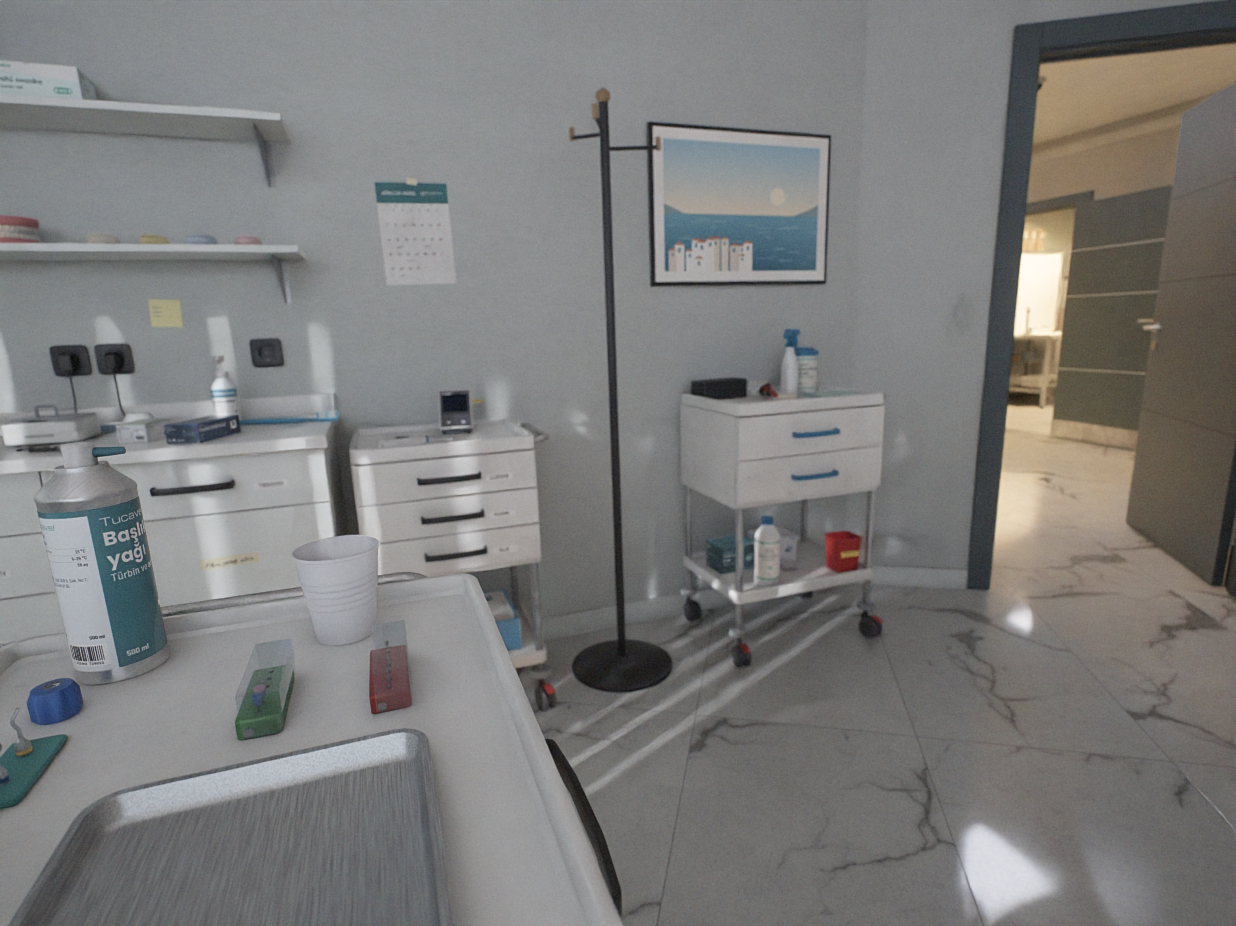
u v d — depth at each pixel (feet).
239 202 6.111
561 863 1.081
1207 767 5.395
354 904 1.023
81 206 5.727
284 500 5.272
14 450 4.963
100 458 4.716
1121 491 13.639
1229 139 8.824
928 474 8.870
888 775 5.426
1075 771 5.400
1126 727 5.945
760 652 7.510
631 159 7.262
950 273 8.290
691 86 7.332
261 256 5.935
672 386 7.953
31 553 4.768
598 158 7.139
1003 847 4.656
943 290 8.349
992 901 4.232
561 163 7.018
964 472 8.764
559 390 7.488
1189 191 9.810
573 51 6.844
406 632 1.955
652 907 4.271
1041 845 4.663
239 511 5.192
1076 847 4.635
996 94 7.777
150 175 5.848
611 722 6.279
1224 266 8.819
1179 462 9.778
